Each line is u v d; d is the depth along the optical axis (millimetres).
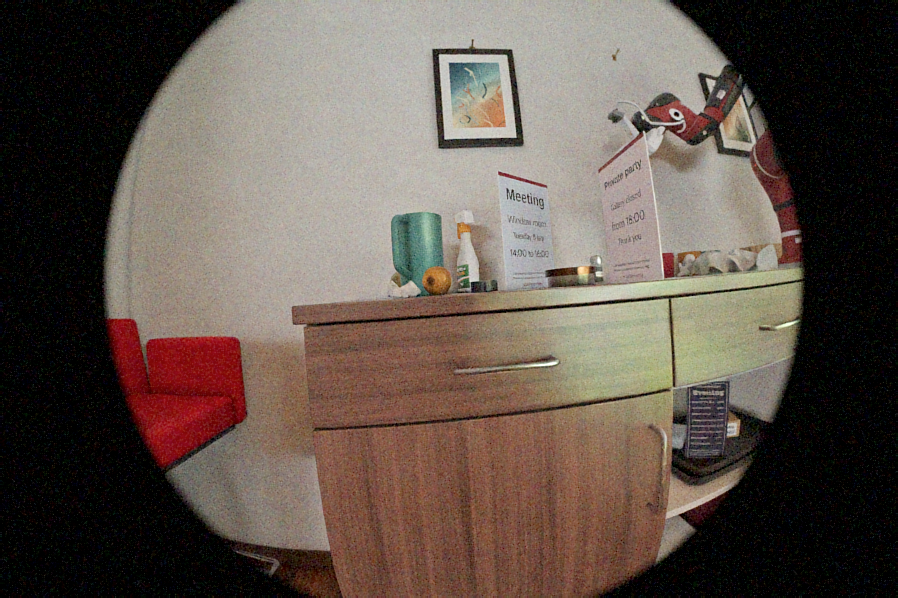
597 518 487
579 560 481
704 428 653
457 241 959
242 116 928
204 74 924
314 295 919
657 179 1023
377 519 461
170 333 877
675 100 802
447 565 464
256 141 928
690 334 516
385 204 949
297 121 941
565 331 499
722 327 522
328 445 462
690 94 1057
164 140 903
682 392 966
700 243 1024
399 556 460
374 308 470
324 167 941
